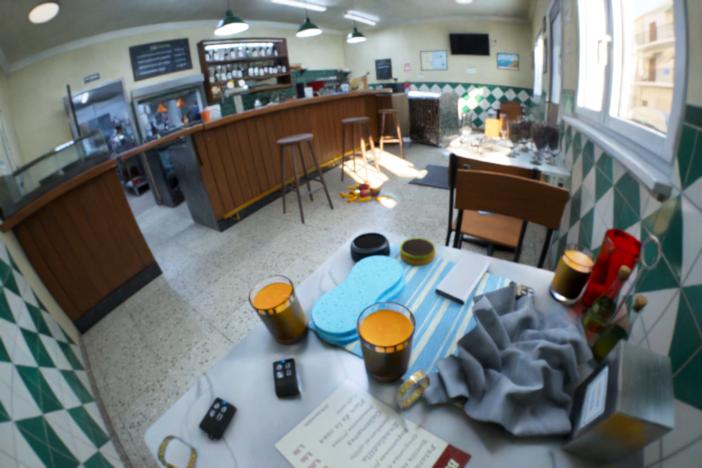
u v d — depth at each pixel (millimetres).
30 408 292
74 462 317
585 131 885
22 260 782
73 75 1687
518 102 4663
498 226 1208
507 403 248
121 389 962
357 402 327
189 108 6371
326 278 568
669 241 322
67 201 1099
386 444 271
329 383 359
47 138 1669
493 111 3334
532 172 813
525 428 236
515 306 421
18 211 744
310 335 440
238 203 2493
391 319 343
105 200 1360
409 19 4791
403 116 4679
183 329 1371
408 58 5492
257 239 2210
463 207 892
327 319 426
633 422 127
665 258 331
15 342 401
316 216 2463
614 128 671
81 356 1008
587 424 183
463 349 317
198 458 246
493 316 358
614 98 657
